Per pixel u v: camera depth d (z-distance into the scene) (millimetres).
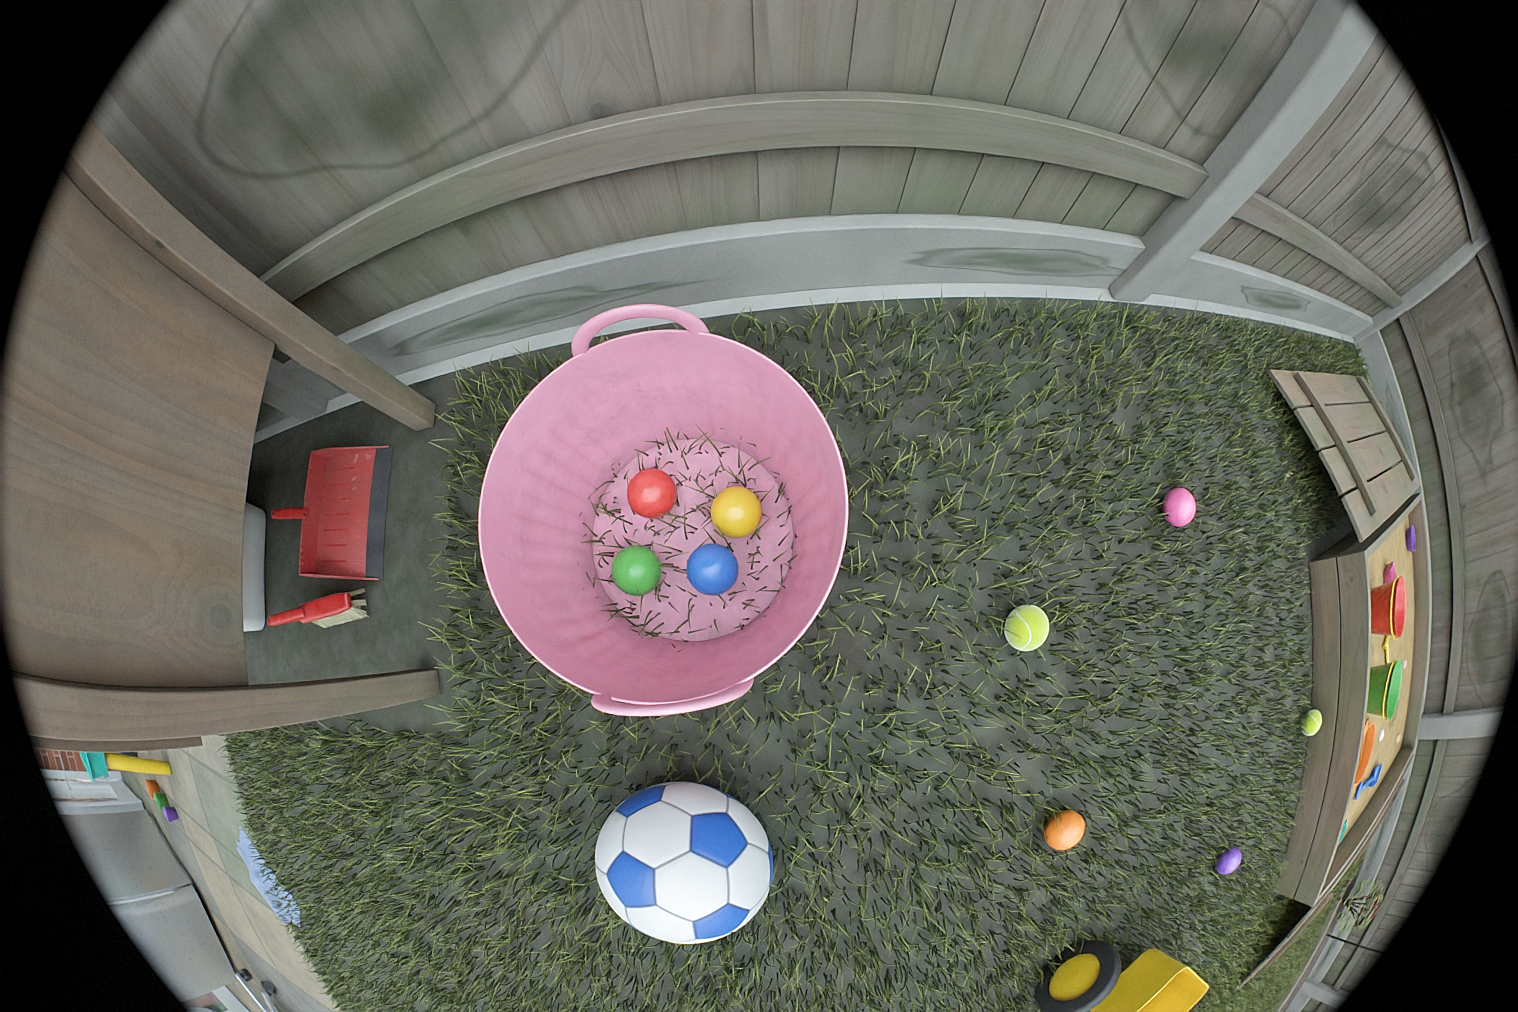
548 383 465
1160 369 719
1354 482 502
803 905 544
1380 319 584
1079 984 375
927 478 681
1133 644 604
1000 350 726
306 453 717
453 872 536
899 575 652
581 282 639
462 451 667
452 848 556
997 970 470
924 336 709
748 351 463
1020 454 685
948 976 492
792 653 633
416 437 714
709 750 604
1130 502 611
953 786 539
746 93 394
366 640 636
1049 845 516
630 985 500
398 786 578
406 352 682
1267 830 476
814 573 499
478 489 690
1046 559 651
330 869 511
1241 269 618
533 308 672
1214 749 555
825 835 572
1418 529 449
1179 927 449
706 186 527
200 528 250
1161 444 688
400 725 604
